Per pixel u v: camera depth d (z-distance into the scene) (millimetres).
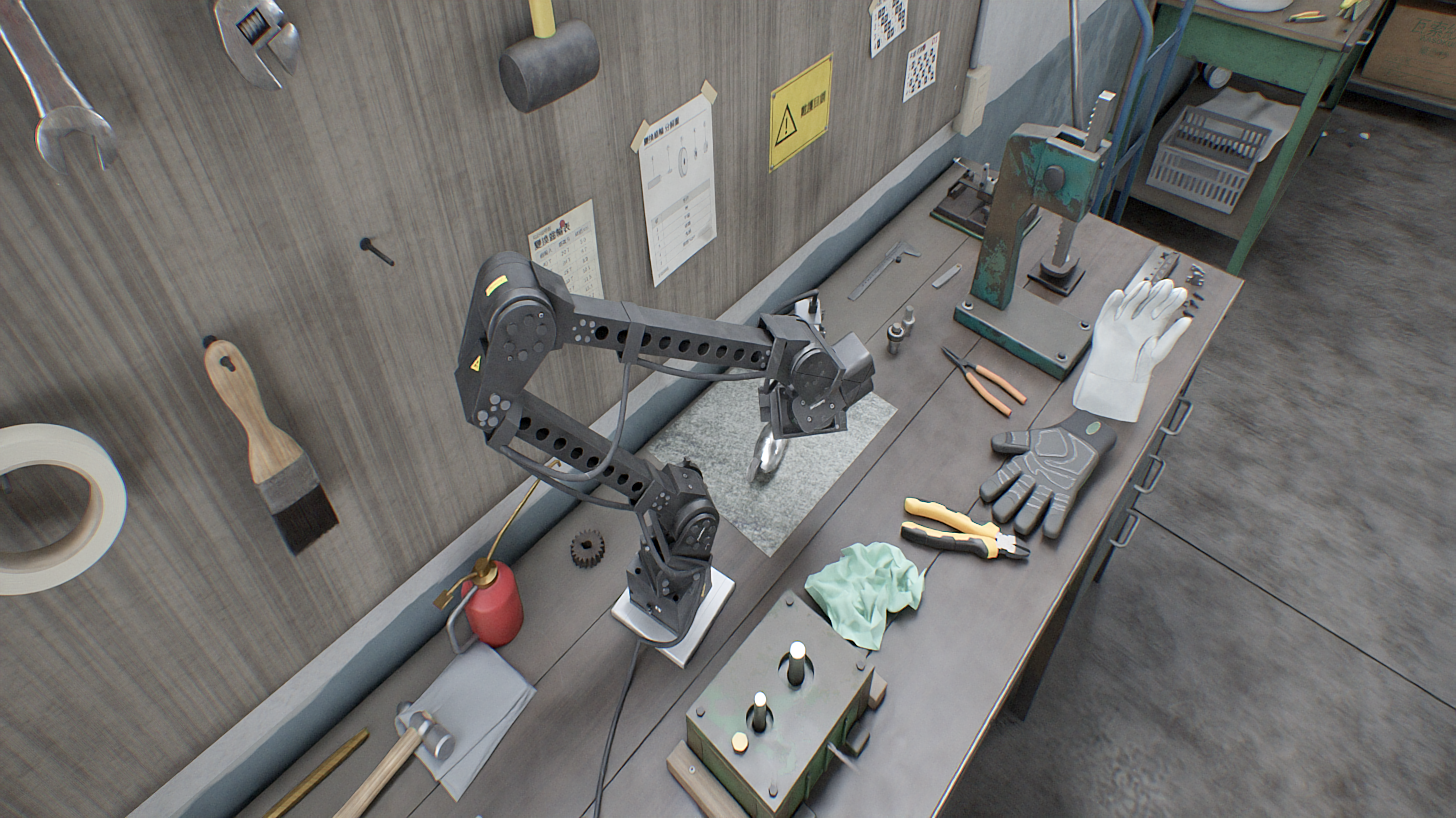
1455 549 2279
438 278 884
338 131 737
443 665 1111
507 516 1183
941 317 1578
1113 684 2023
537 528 1250
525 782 1007
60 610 719
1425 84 3704
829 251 1652
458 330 934
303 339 790
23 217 591
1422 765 1898
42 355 633
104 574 735
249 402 731
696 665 1105
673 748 1031
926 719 1052
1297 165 3236
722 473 1325
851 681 991
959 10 1614
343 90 726
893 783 1000
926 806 982
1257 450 2517
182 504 763
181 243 675
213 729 892
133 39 599
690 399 1454
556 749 1033
